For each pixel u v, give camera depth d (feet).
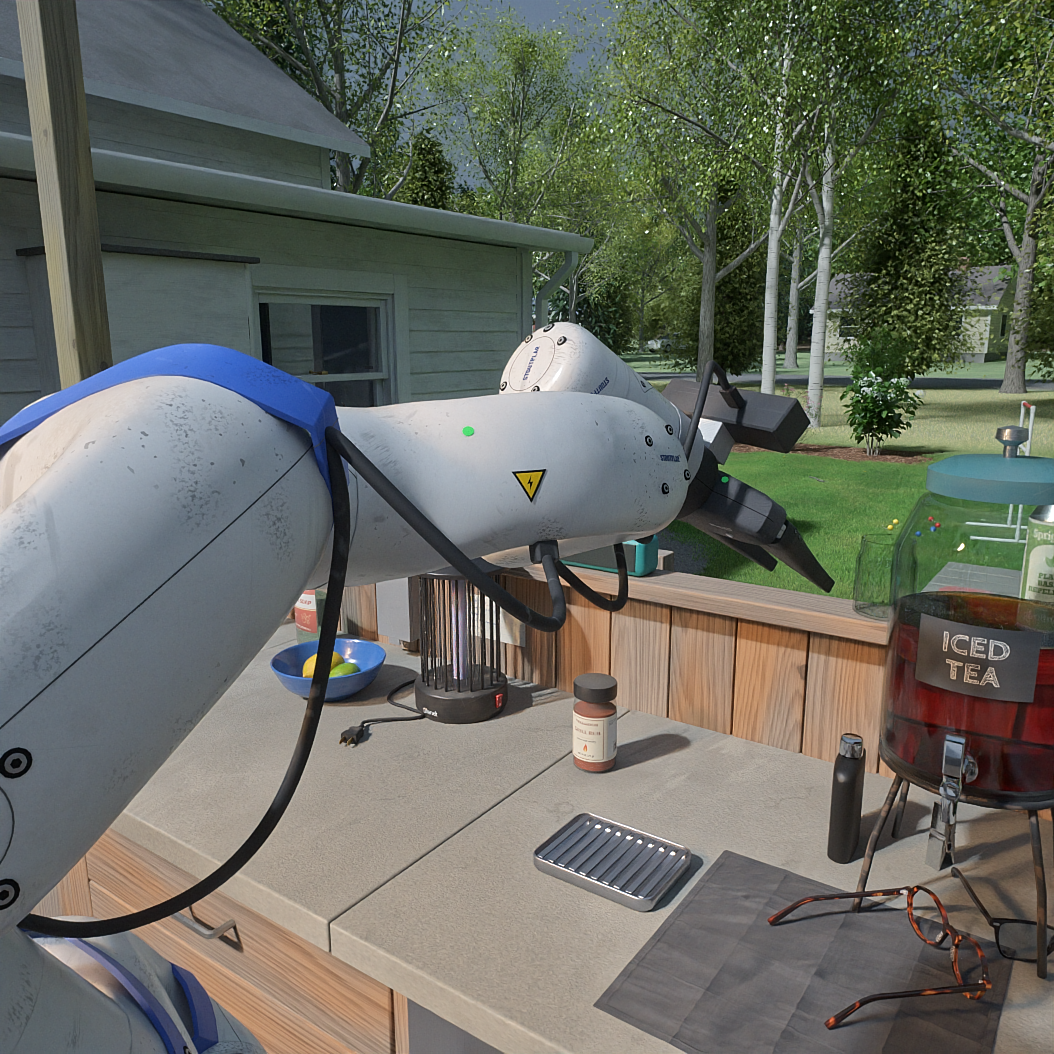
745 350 90.709
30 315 10.388
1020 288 76.396
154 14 25.650
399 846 3.352
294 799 3.699
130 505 0.785
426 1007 2.695
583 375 1.690
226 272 11.043
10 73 18.134
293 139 24.070
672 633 4.367
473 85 105.191
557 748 4.151
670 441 1.549
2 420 10.268
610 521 1.405
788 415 1.918
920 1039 2.415
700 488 1.974
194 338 10.787
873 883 3.112
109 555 0.767
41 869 0.745
